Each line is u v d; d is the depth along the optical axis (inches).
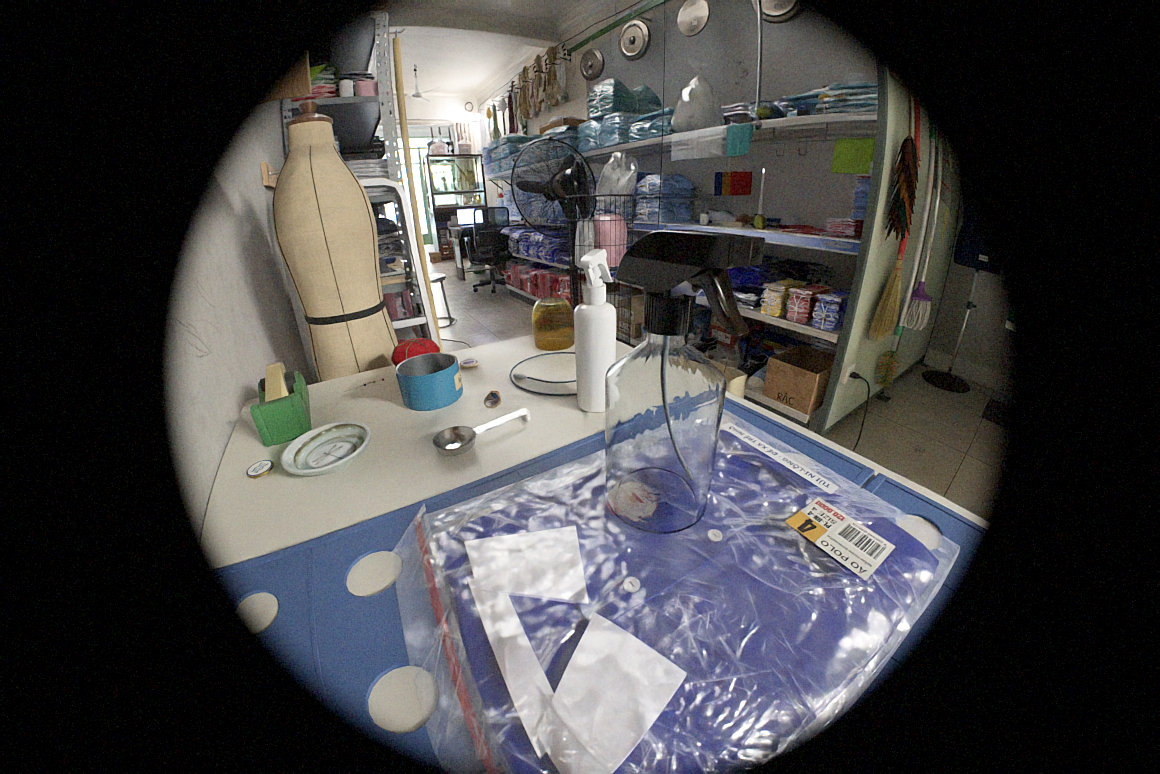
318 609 9.08
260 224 33.76
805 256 84.46
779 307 67.33
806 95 67.81
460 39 196.50
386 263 59.74
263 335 28.36
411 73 243.58
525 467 14.88
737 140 68.26
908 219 46.30
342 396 20.96
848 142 54.84
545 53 196.00
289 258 22.03
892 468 56.95
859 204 62.54
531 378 22.13
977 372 82.70
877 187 45.50
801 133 71.57
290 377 18.78
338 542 11.31
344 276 23.53
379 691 7.38
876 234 49.65
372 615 9.10
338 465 13.89
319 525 12.06
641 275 8.72
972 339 82.45
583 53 176.66
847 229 58.27
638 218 97.74
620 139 97.22
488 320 138.42
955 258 73.93
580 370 18.10
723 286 7.47
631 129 94.03
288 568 10.20
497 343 28.49
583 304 17.24
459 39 196.33
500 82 267.56
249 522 11.88
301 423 16.81
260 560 10.27
